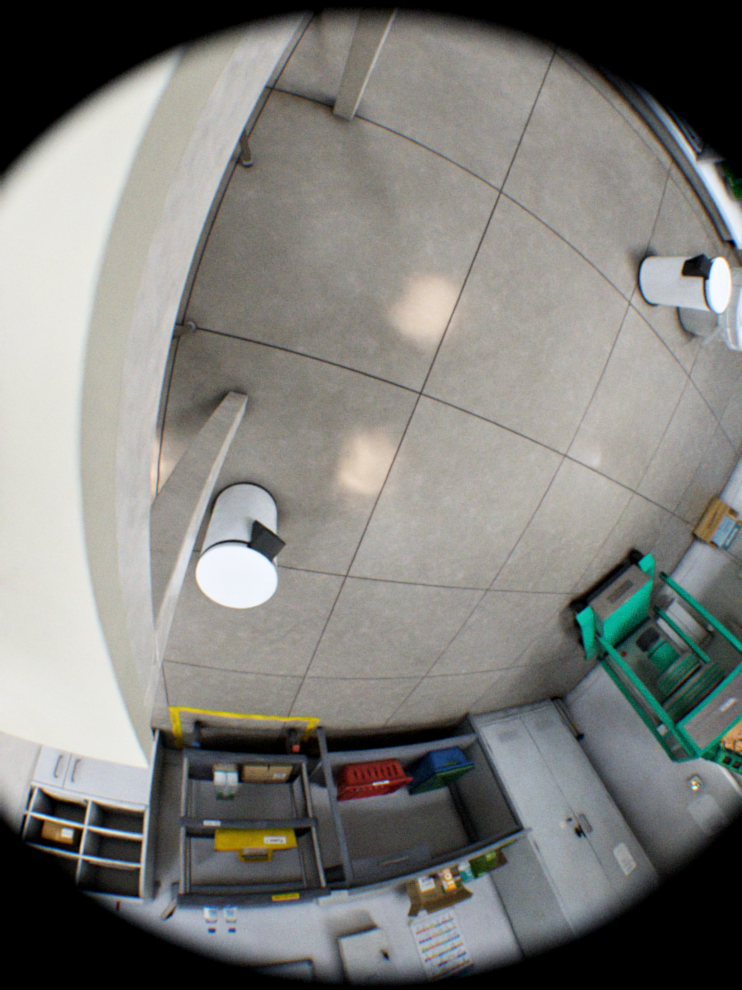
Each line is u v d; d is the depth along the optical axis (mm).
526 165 569
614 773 1743
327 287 663
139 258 53
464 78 427
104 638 80
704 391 1102
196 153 55
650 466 1218
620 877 913
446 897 980
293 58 354
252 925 782
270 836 1017
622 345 892
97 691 90
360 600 1139
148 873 751
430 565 1135
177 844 1022
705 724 747
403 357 782
